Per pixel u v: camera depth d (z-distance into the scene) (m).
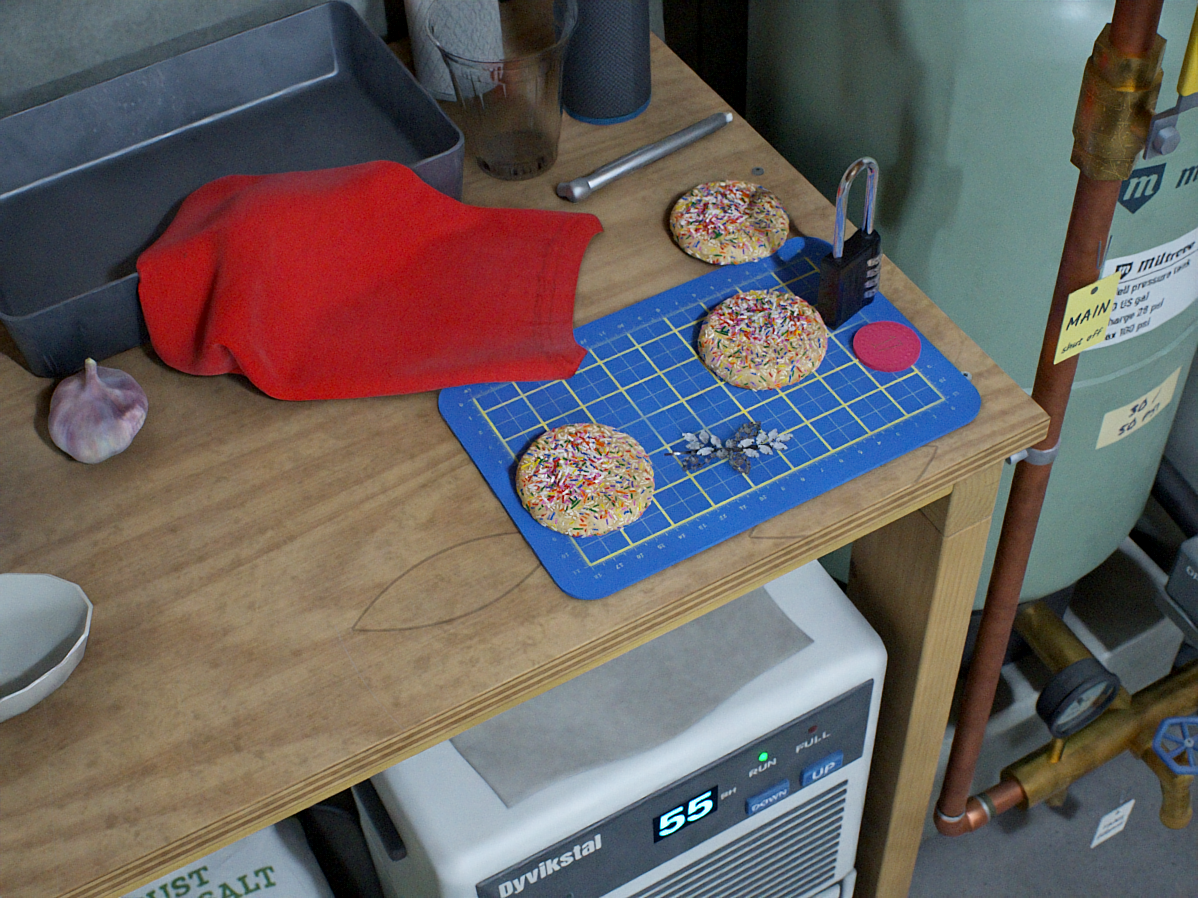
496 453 0.894
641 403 0.914
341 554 0.855
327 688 0.799
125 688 0.804
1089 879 1.564
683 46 1.343
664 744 1.029
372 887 1.595
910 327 0.946
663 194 1.041
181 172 1.074
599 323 0.959
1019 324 1.106
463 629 0.820
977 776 1.548
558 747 1.029
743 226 0.994
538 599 0.830
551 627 0.818
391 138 1.087
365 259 0.978
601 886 1.075
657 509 0.862
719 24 1.347
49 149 1.059
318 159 1.076
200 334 0.921
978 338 1.120
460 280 0.985
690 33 1.338
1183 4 0.944
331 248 0.954
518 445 0.897
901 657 1.107
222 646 0.819
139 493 0.890
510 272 0.989
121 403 0.890
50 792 0.765
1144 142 0.762
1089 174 0.796
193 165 1.078
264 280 0.924
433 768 1.024
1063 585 1.362
